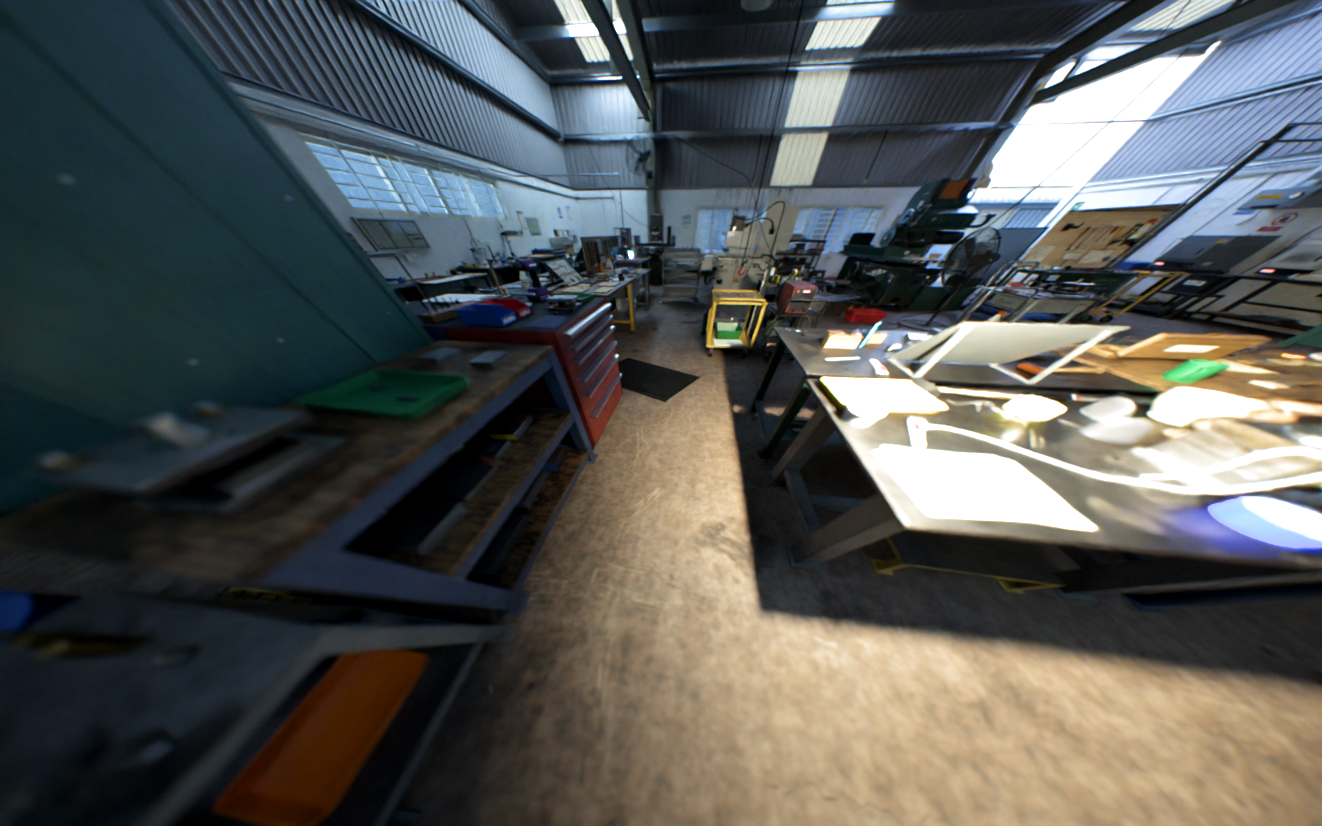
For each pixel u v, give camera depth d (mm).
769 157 6166
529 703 765
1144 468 639
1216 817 618
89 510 393
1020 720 741
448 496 790
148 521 378
